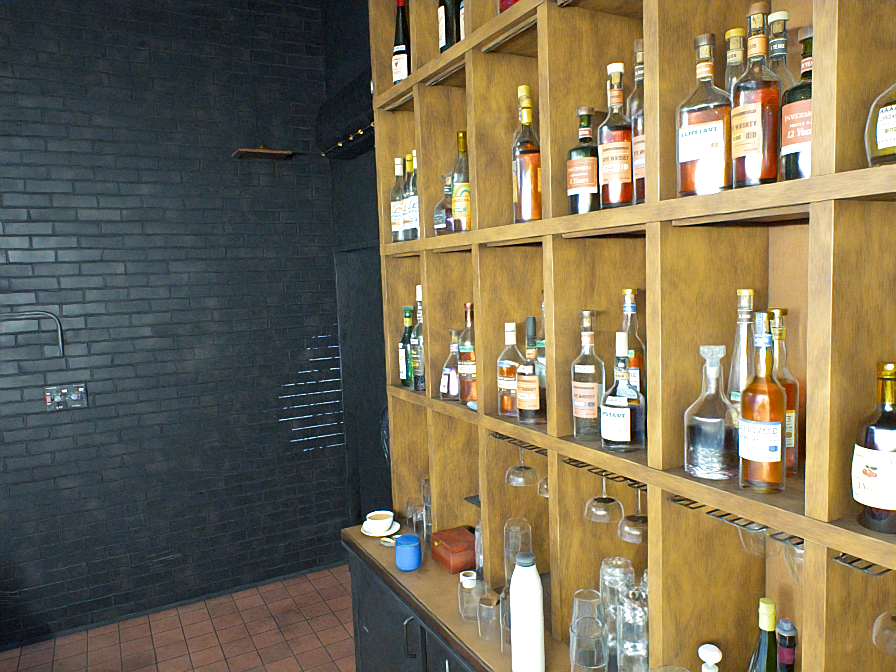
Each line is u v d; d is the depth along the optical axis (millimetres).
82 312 3466
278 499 4043
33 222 3335
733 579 1464
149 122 3556
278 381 3990
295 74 3911
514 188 1730
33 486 3415
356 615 2497
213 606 3794
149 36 3529
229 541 3916
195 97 3657
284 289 3971
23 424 3375
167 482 3727
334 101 3371
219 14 3687
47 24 3306
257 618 3638
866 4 985
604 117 1634
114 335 3546
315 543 4175
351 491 4246
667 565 1359
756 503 1137
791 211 1066
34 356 3377
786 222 1403
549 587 1981
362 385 4071
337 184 3972
